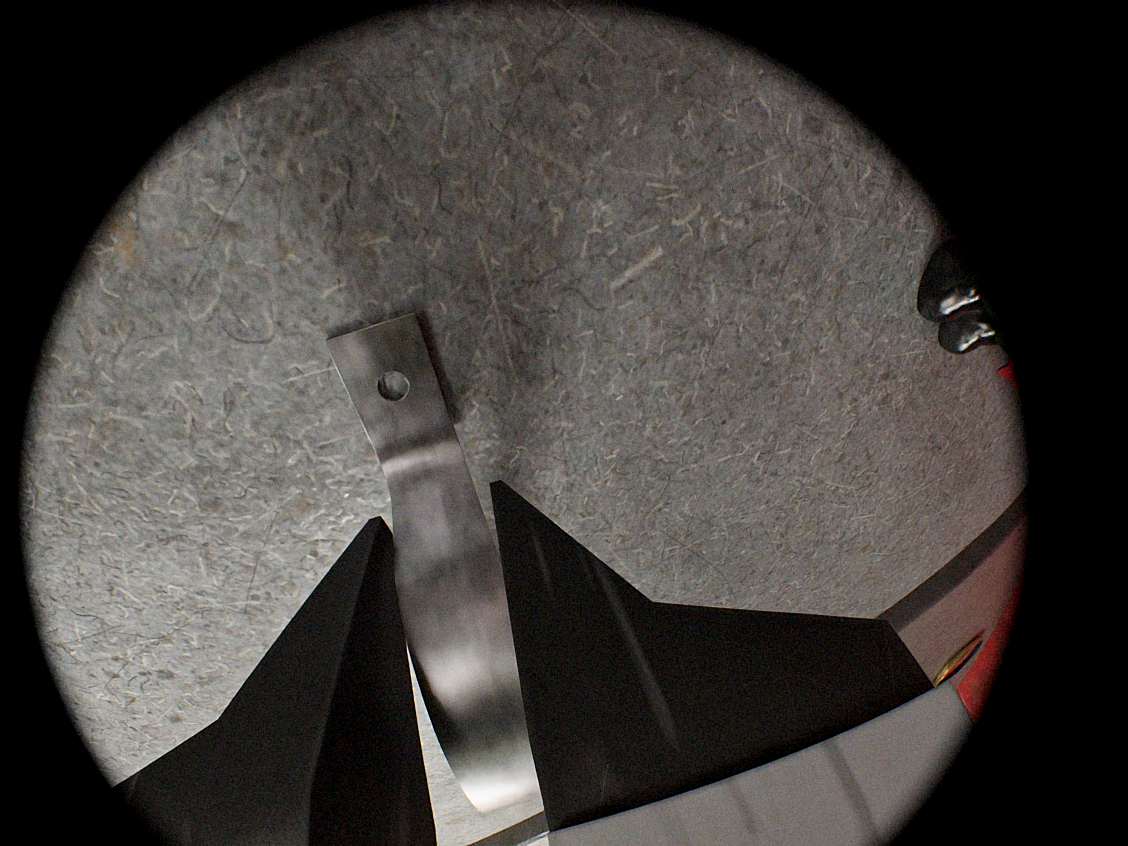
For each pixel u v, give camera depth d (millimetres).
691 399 120
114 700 124
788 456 145
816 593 209
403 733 66
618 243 92
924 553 228
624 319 102
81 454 82
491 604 73
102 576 99
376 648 67
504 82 69
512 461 115
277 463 98
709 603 182
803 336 119
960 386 154
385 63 63
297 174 69
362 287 83
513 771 72
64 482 84
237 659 127
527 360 101
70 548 92
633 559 152
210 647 122
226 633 121
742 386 123
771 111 82
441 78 67
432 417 100
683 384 117
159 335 76
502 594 74
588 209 86
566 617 52
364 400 94
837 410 140
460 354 96
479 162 76
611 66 71
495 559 78
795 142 87
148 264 69
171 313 75
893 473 171
